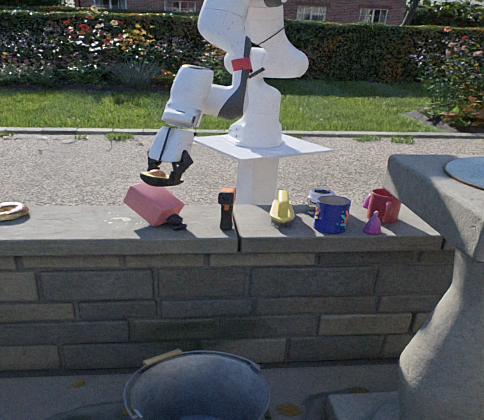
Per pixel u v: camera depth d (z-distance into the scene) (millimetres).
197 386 1256
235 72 1286
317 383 1456
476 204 691
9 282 1304
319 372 1503
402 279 1422
